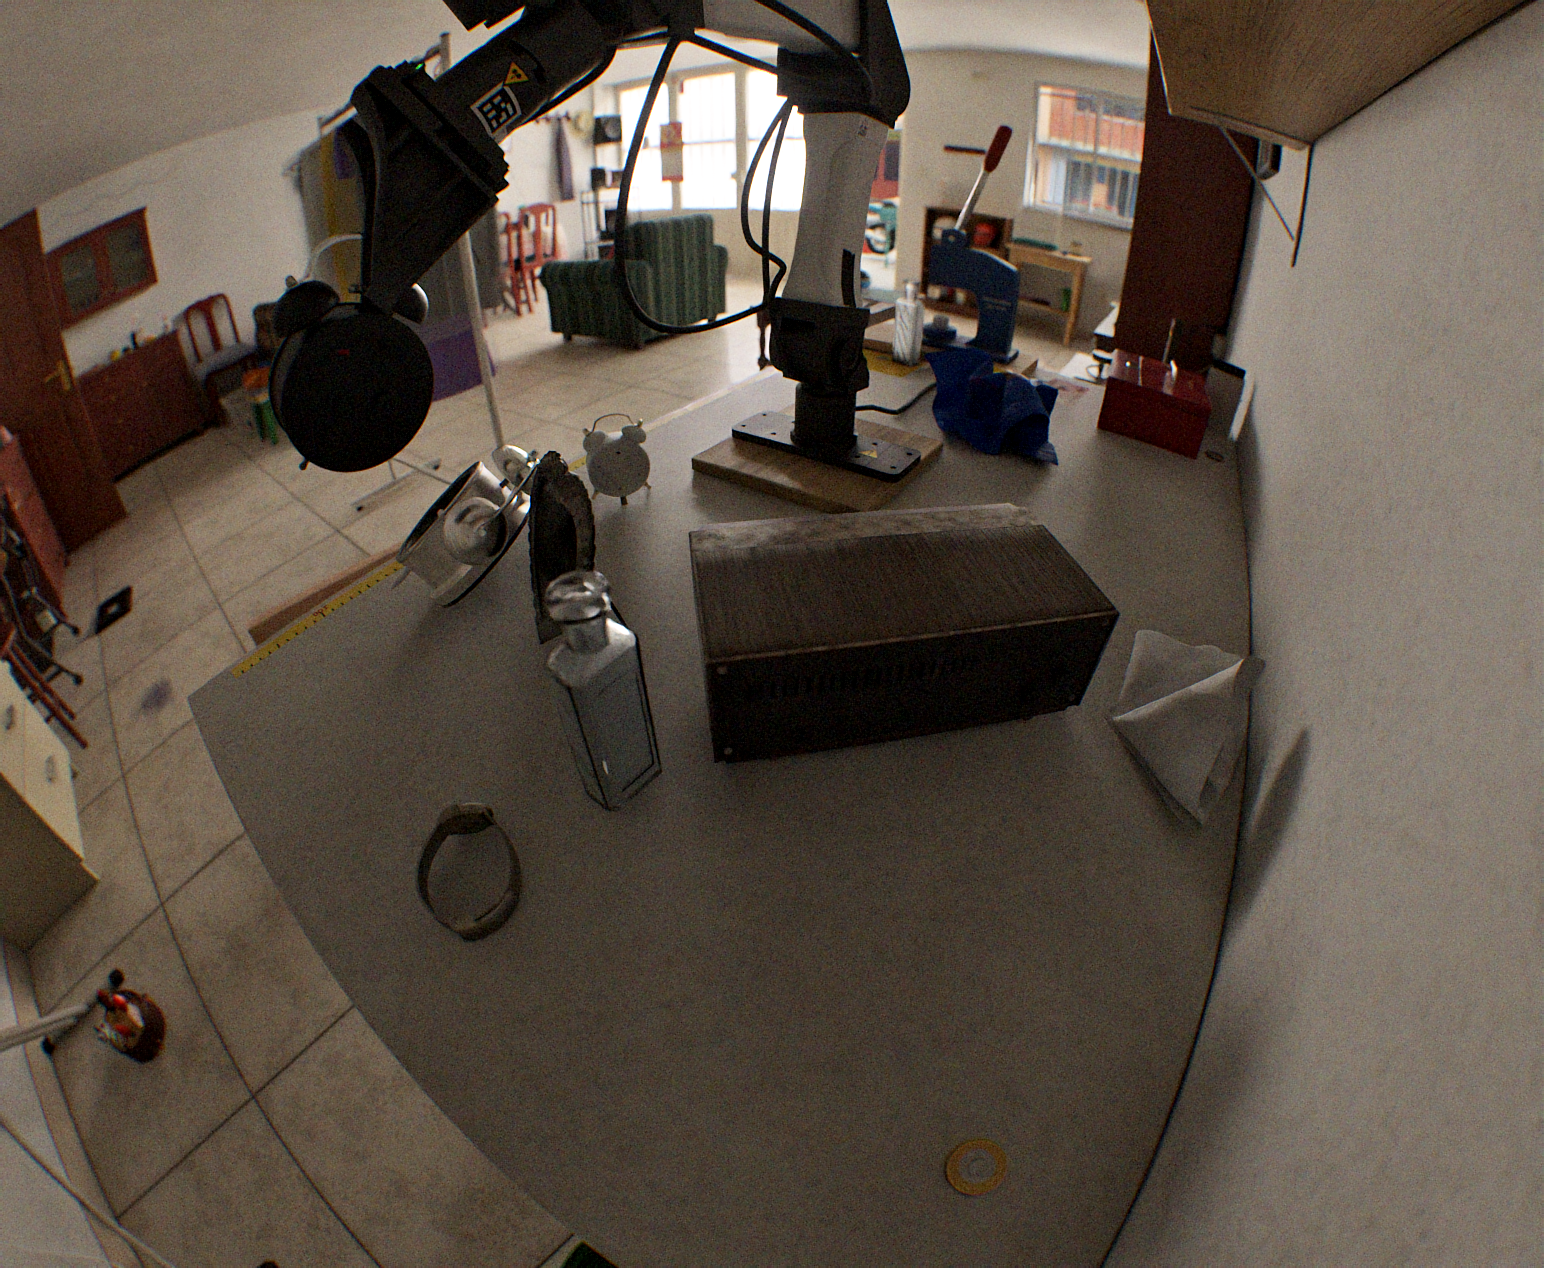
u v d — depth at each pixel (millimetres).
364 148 239
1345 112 268
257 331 3490
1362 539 259
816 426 613
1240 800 320
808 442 631
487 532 400
